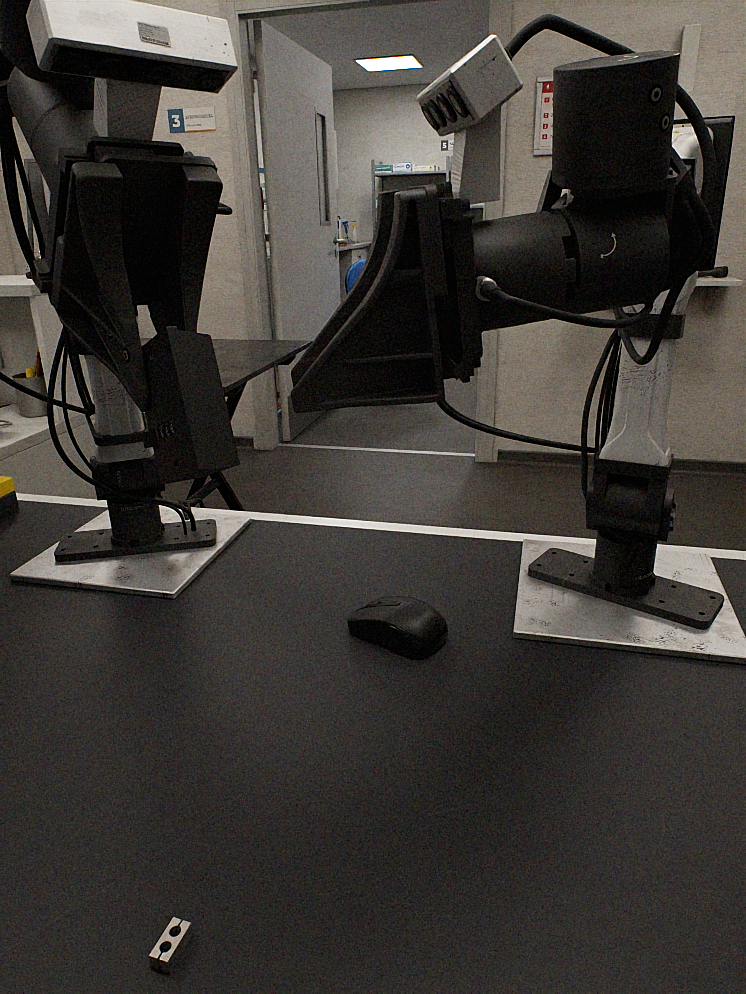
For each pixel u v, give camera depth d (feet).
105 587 2.681
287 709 2.016
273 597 2.619
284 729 1.937
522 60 9.456
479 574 2.749
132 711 2.024
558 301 1.197
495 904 1.430
